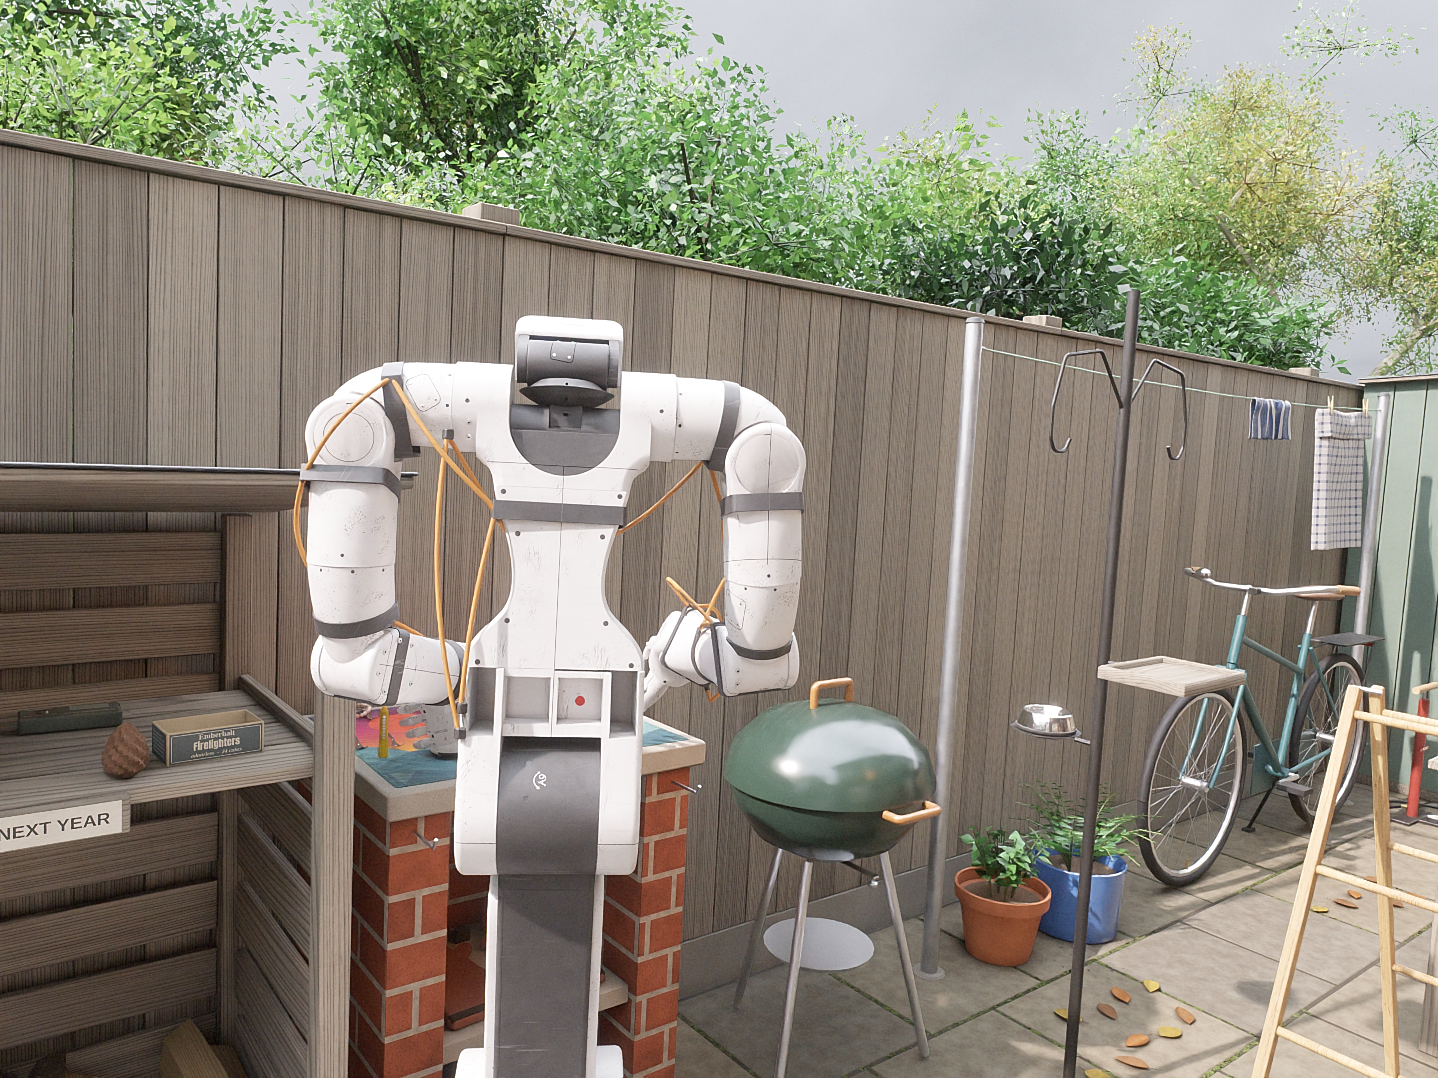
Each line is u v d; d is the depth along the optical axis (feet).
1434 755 14.873
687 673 5.052
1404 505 15.136
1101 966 9.504
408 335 6.630
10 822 3.929
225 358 5.983
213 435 5.983
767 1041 8.030
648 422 3.829
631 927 6.254
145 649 5.724
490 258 6.920
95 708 5.057
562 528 3.777
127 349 5.678
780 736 7.182
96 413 5.618
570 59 54.039
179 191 5.756
